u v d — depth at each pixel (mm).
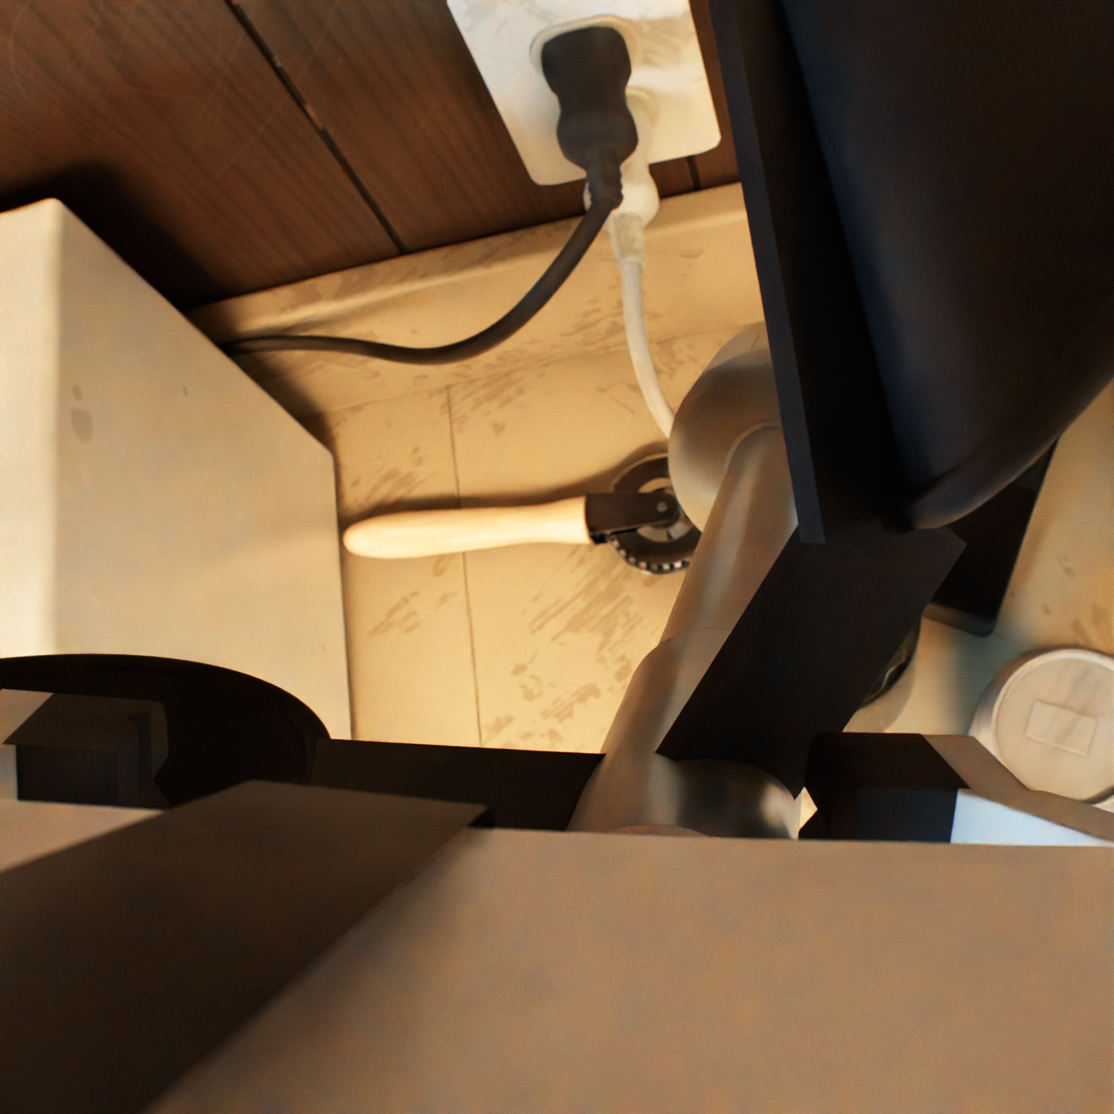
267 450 585
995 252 89
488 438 667
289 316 596
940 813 110
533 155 484
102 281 462
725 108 517
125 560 447
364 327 612
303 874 54
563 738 617
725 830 116
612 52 415
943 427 100
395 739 636
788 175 112
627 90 451
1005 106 86
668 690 145
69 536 415
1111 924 65
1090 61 81
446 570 653
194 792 173
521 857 69
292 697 173
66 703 117
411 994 56
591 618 630
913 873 70
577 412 659
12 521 408
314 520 626
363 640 653
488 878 67
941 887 68
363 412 687
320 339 571
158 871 51
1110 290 81
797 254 112
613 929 62
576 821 124
